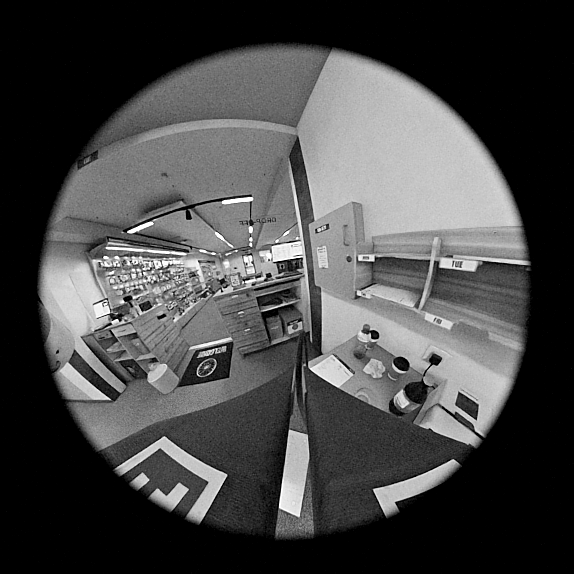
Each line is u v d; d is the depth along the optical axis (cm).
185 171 77.8
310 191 66.0
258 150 58.6
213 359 135.2
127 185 48.2
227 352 148.9
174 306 254.6
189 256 420.4
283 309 172.3
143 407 51.8
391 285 36.0
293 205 267.8
